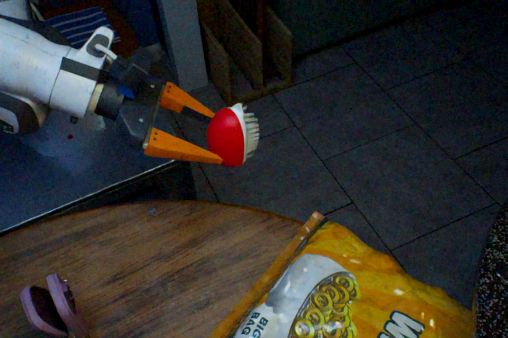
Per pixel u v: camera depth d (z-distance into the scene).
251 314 0.775
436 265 1.746
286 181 1.999
